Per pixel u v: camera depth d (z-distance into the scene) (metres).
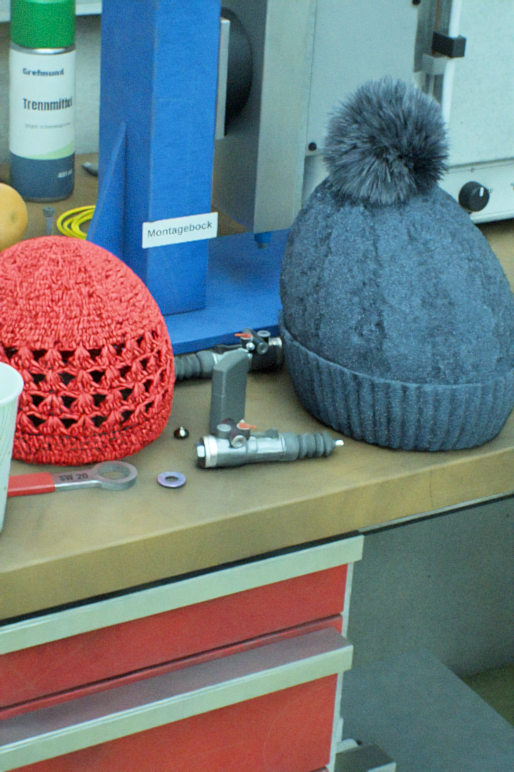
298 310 1.363
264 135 1.491
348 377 1.335
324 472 1.322
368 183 1.327
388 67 1.536
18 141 1.773
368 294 1.319
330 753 1.474
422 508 1.352
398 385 1.320
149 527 1.236
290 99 1.489
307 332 1.364
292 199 1.532
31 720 1.281
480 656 2.658
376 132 1.311
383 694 2.294
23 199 1.797
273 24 1.451
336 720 1.492
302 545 1.328
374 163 1.327
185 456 1.332
